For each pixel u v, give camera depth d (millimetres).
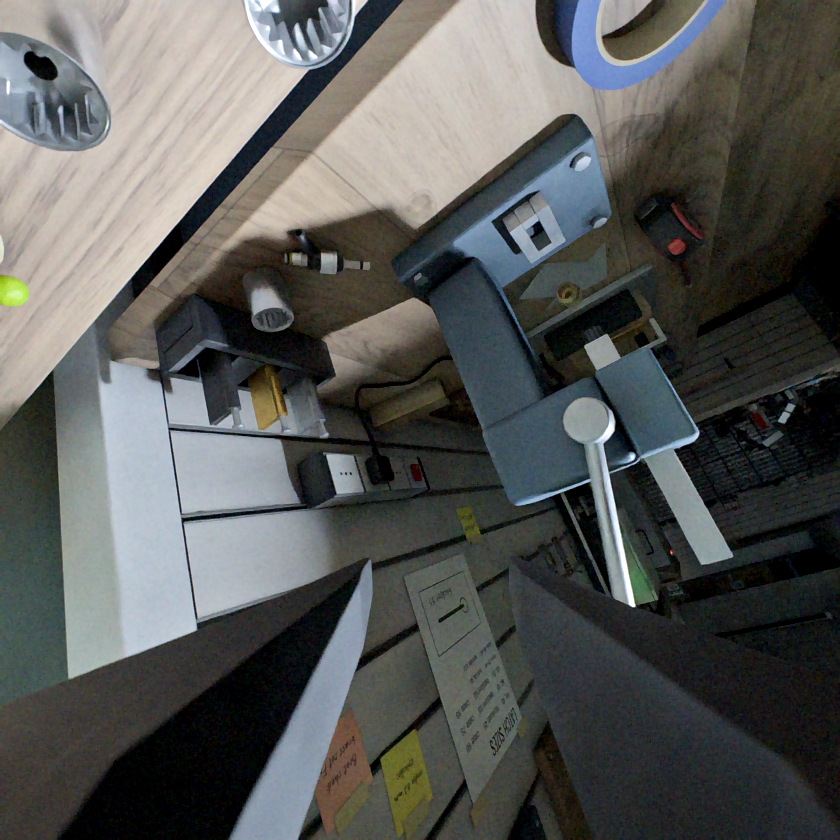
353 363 577
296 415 470
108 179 204
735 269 2958
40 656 576
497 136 324
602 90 318
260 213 316
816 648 2581
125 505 368
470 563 820
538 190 350
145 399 428
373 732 469
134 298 444
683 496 303
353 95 271
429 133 303
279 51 144
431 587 676
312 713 69
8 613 653
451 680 613
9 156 182
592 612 64
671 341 1001
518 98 301
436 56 258
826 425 5557
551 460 332
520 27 259
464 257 399
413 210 364
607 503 286
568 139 328
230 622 63
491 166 348
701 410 3822
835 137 1922
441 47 254
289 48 145
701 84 344
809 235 2847
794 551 5448
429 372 692
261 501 487
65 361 444
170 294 365
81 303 264
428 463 866
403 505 721
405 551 667
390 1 353
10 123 138
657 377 300
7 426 756
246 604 418
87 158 193
